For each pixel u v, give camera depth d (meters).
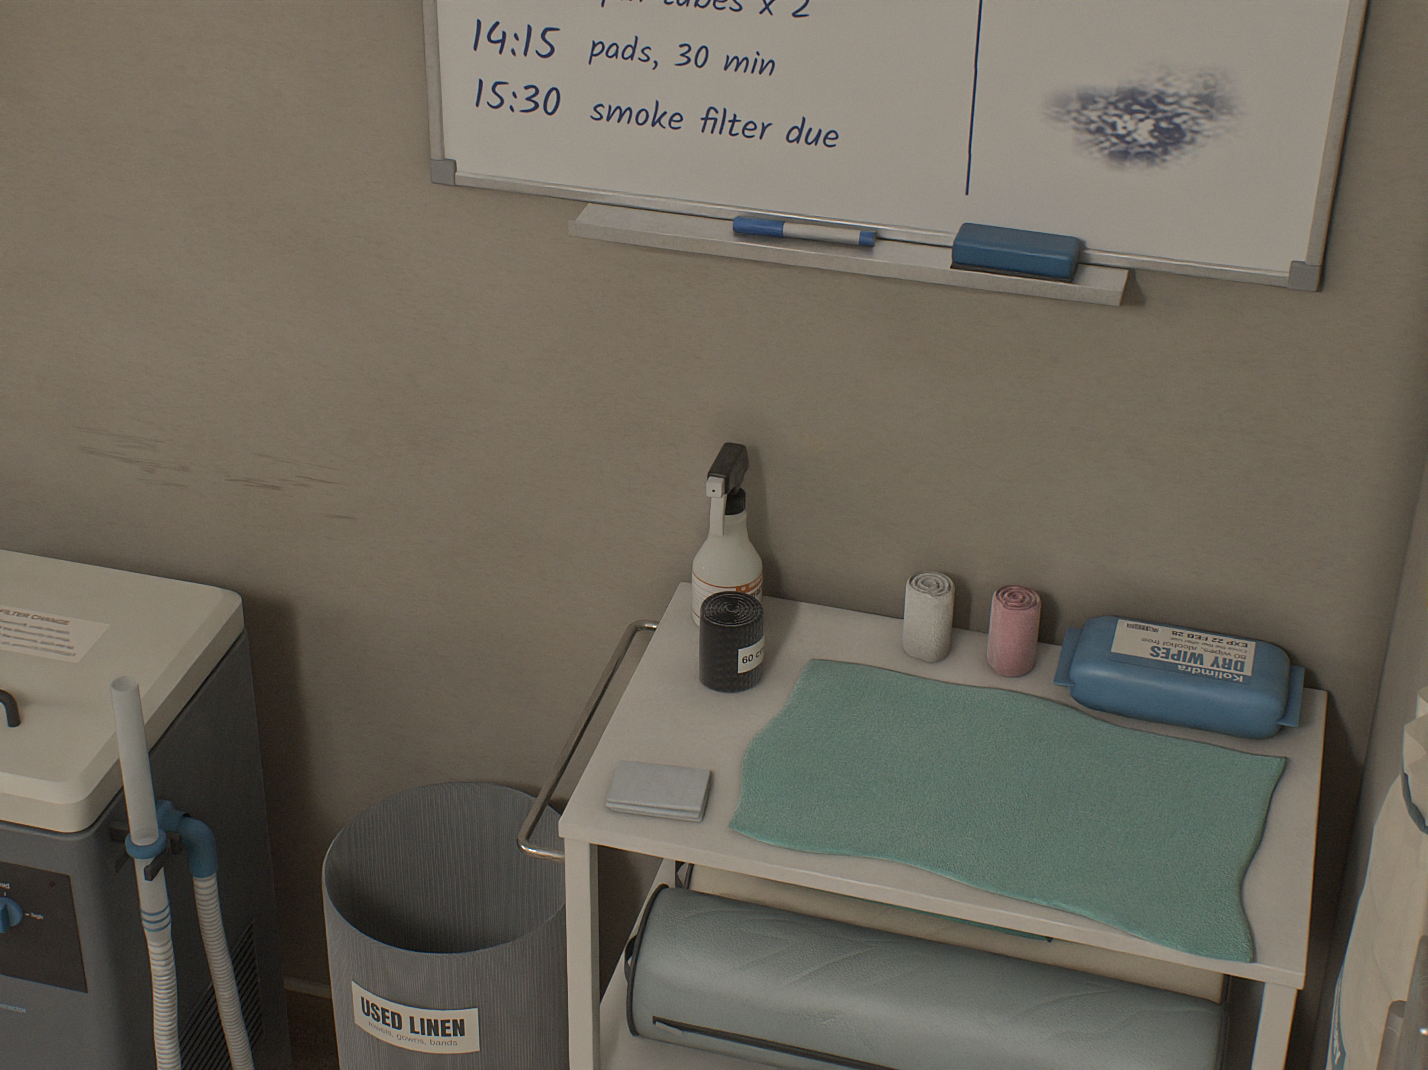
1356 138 2.028
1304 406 2.166
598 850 2.709
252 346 2.497
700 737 2.231
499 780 2.701
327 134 2.337
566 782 2.672
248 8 2.292
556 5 2.178
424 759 2.720
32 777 2.203
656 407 2.380
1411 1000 0.991
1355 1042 1.197
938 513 2.342
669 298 2.311
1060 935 2.015
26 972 2.316
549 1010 2.475
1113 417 2.230
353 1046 2.521
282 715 2.753
